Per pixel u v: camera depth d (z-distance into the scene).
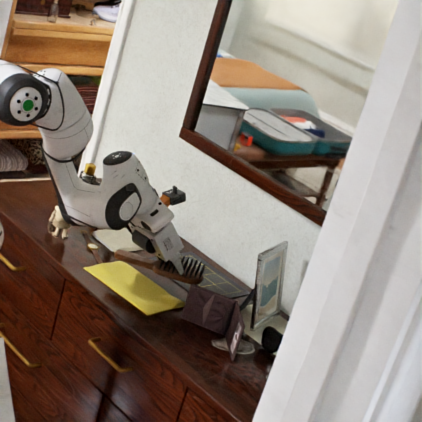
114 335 2.210
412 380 0.874
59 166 2.039
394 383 0.856
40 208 2.615
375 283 0.850
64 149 1.931
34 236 2.439
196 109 2.642
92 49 3.989
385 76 0.829
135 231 2.239
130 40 2.867
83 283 2.277
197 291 2.221
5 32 3.635
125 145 2.910
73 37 3.865
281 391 0.941
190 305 2.236
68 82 1.884
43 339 2.431
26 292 2.475
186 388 2.040
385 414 0.870
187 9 2.677
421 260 0.813
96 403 2.280
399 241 0.829
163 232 2.180
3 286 2.559
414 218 0.816
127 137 2.901
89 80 4.164
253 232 2.540
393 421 0.890
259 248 2.528
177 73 2.722
